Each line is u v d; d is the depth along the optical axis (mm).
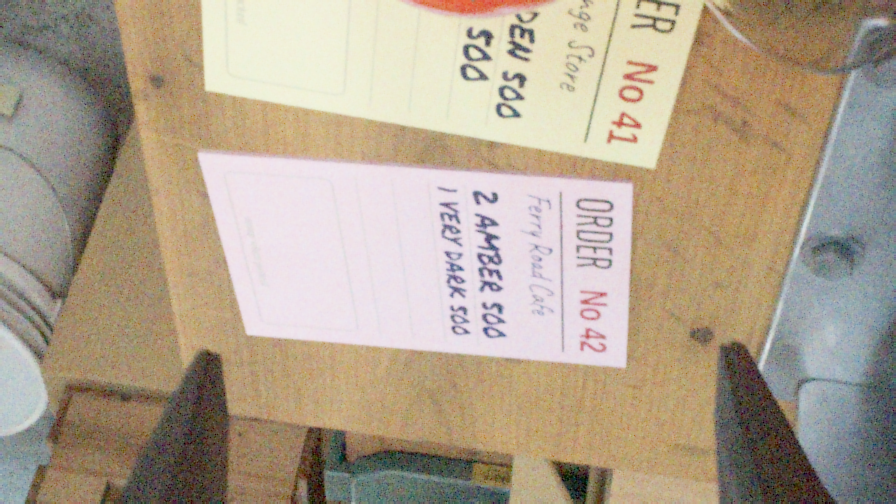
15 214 1728
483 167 538
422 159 539
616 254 559
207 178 562
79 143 1844
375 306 605
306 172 551
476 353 619
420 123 523
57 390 1569
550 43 486
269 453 1512
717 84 491
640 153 518
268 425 1531
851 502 555
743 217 537
